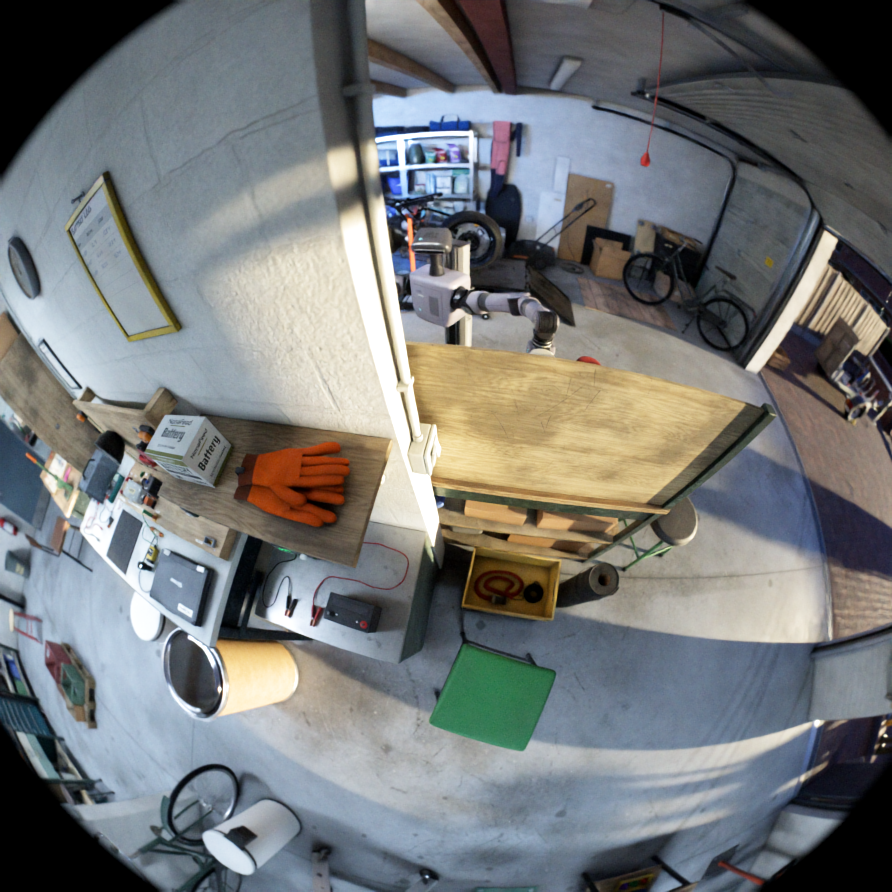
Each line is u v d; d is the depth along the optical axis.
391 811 0.834
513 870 0.535
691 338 2.889
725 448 0.608
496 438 0.756
